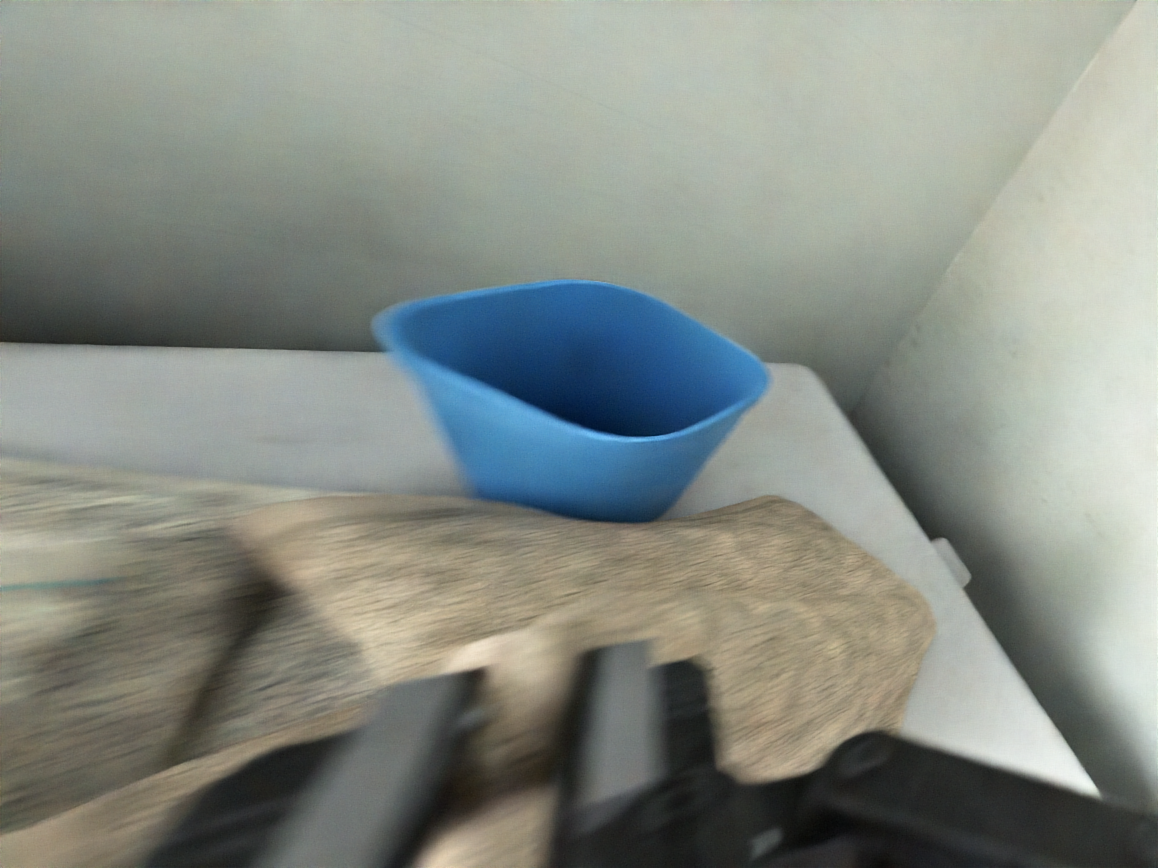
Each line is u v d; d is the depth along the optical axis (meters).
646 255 0.206
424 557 0.100
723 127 0.184
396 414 0.141
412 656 0.091
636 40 0.149
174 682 0.079
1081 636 0.382
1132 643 0.361
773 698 0.100
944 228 0.308
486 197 0.158
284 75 0.117
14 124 0.102
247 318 0.148
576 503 0.135
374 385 0.141
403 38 0.123
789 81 0.184
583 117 0.156
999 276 0.330
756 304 0.266
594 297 0.135
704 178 0.195
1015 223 0.315
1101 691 0.387
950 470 0.399
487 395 0.102
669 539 0.149
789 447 0.238
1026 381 0.343
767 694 0.098
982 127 0.259
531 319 0.125
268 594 0.094
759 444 0.226
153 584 0.081
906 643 0.174
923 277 0.337
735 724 0.091
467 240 0.165
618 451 0.119
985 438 0.373
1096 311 0.305
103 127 0.108
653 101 0.164
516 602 0.107
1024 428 0.354
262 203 0.131
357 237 0.148
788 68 0.180
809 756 0.119
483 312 0.114
